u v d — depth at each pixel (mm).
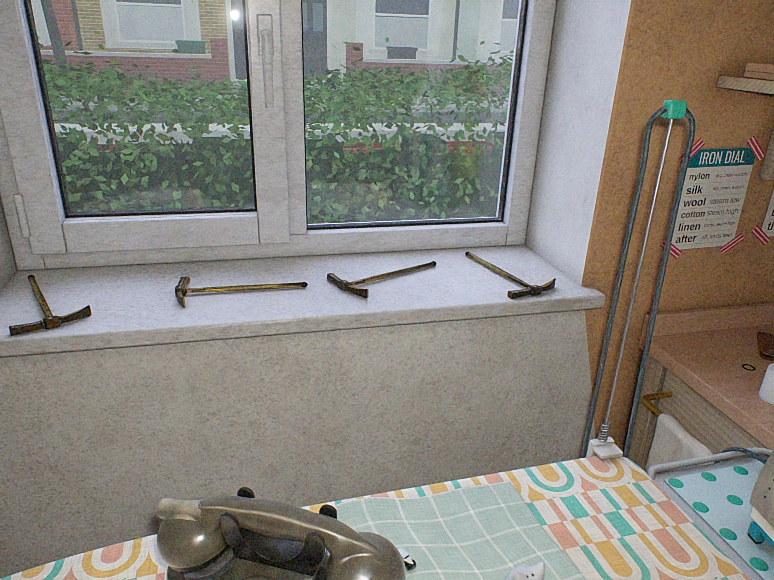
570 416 1323
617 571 683
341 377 1141
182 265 1224
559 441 1346
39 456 1056
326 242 1295
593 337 1249
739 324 1312
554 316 1203
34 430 1035
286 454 1182
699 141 1118
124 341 962
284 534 541
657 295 796
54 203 1113
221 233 1210
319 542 527
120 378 1034
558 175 1250
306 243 1285
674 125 1095
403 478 1279
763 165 1172
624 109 1059
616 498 791
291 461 1191
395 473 1268
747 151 1153
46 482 1080
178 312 1025
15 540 1113
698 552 712
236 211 1236
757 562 718
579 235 1187
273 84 1121
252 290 1121
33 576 651
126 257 1206
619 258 1185
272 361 1092
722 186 1172
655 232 1180
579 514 762
